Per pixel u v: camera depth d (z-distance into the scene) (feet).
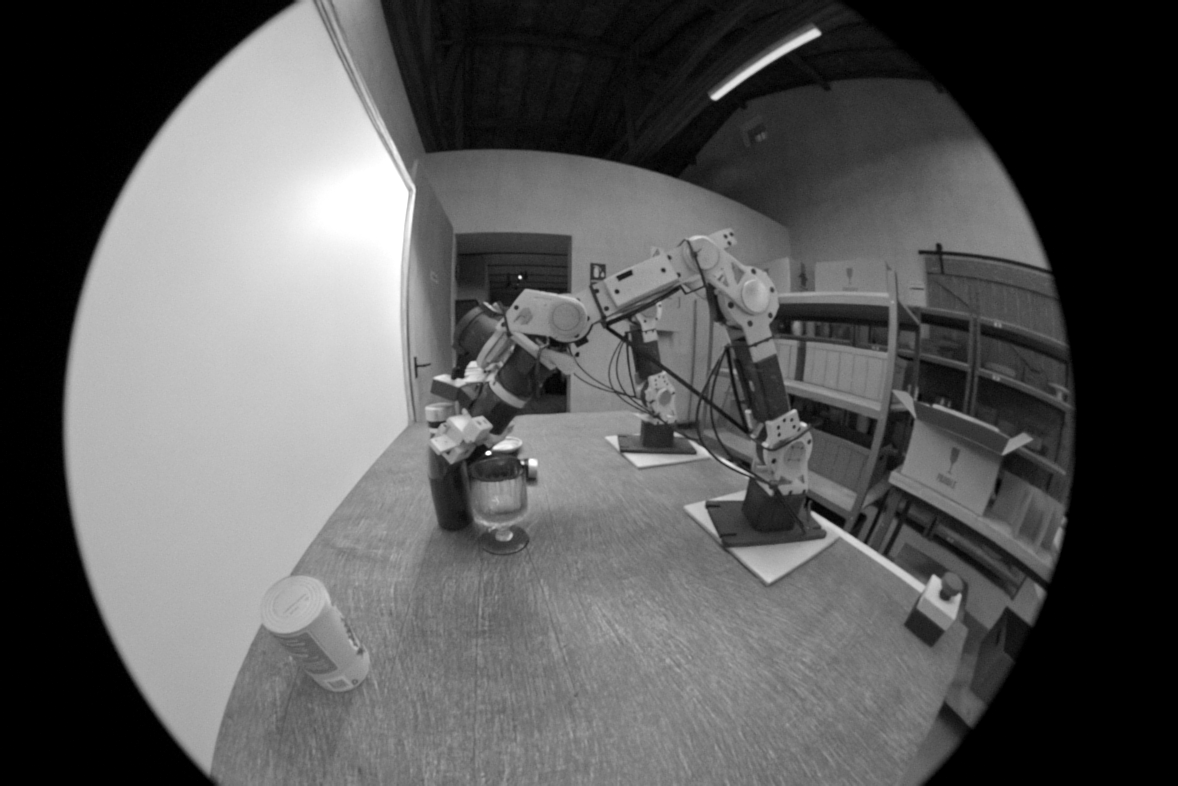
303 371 1.177
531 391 1.235
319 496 1.277
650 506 1.688
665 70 6.058
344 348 1.672
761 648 0.679
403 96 2.669
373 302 2.126
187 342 0.346
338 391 1.609
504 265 17.404
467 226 6.460
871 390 2.705
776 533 1.218
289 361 1.036
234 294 0.551
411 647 0.716
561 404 17.384
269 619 0.371
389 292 2.503
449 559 1.200
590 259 7.514
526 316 1.237
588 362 8.369
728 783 0.252
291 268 0.912
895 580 0.688
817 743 0.246
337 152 0.899
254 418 0.774
